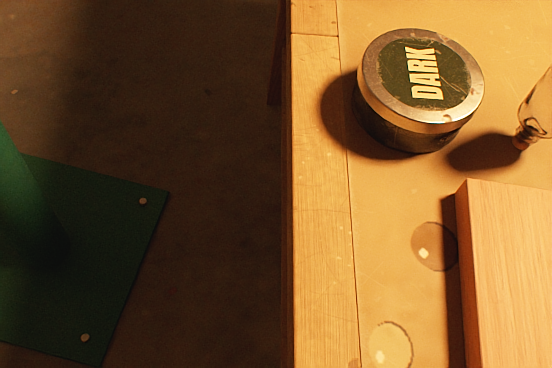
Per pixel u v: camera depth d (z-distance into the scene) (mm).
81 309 1209
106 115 1491
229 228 1355
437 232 407
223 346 1210
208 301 1258
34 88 1514
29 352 1165
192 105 1536
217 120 1518
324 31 503
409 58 432
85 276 1247
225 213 1375
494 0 546
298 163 427
